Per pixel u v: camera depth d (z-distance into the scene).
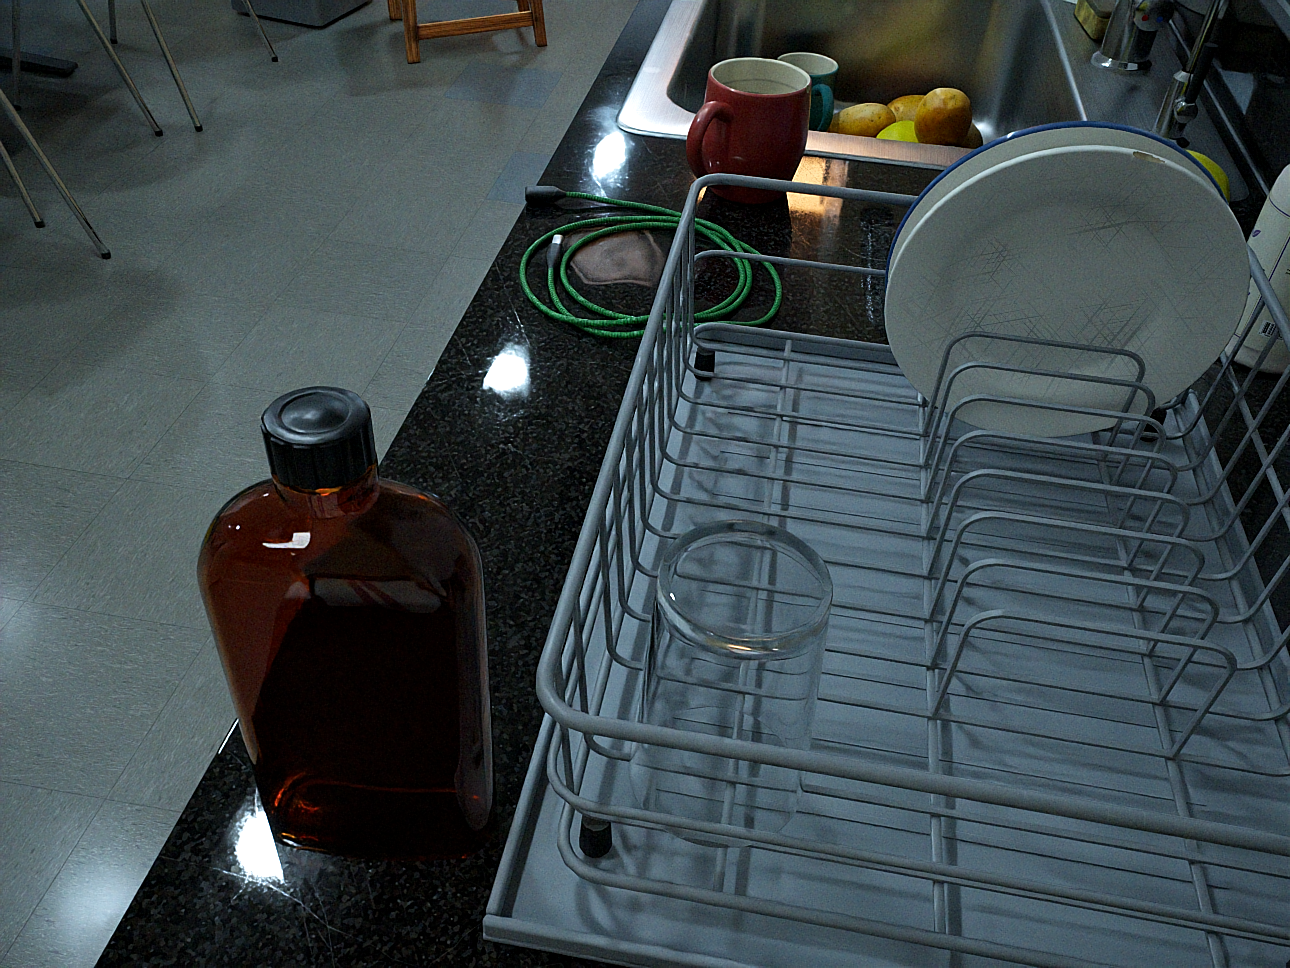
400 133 3.161
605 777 0.491
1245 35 1.103
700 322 0.785
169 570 1.829
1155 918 0.429
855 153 1.008
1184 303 0.589
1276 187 0.724
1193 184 0.537
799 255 0.866
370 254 2.639
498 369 0.728
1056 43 1.273
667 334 0.606
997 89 1.492
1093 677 0.550
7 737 1.571
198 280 2.510
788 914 0.422
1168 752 0.489
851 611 0.575
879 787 0.495
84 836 1.462
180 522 1.915
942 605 0.582
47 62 3.321
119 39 3.575
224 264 2.569
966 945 0.415
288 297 2.477
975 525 0.631
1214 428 0.719
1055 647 0.563
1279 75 1.008
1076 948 0.443
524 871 0.455
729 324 0.733
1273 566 0.623
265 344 2.334
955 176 0.586
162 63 3.447
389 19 3.857
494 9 3.995
